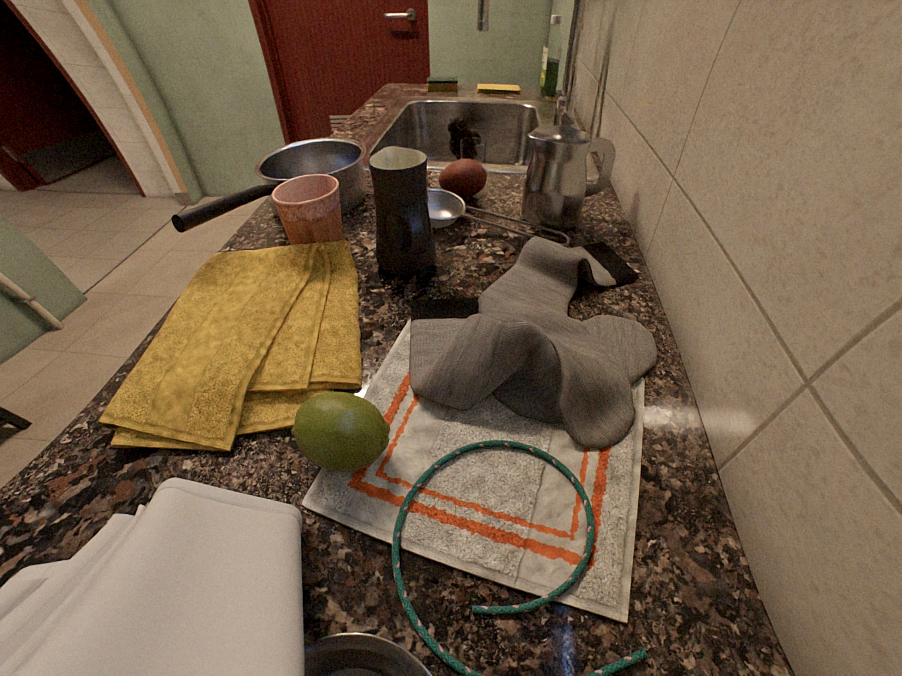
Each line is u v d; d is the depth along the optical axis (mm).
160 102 2125
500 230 559
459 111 1070
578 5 682
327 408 272
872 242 187
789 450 230
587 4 903
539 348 325
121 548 176
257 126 2220
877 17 202
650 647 224
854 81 206
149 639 144
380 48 1941
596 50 798
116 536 211
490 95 1107
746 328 285
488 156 1150
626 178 596
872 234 188
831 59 221
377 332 419
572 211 541
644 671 216
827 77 222
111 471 301
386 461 313
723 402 309
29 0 1895
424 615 239
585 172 518
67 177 2926
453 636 231
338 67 2024
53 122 2829
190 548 193
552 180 510
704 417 336
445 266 499
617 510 284
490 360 321
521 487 298
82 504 282
